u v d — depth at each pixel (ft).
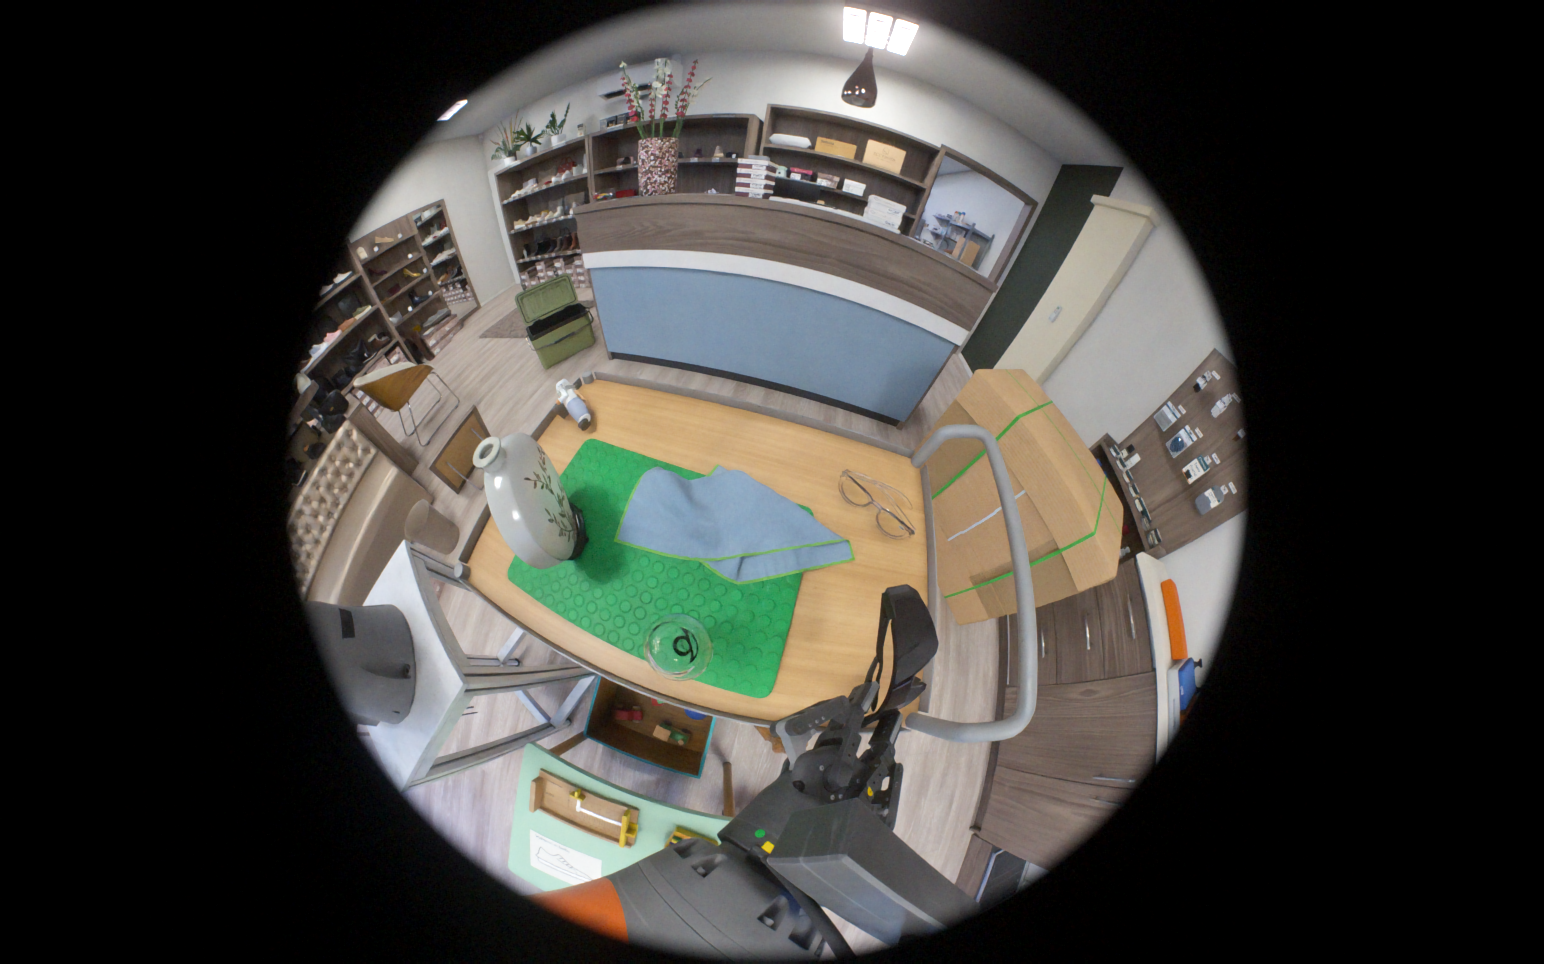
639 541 1.141
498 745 0.955
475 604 2.523
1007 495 1.010
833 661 0.994
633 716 2.298
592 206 2.654
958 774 2.083
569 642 0.856
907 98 2.393
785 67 2.261
